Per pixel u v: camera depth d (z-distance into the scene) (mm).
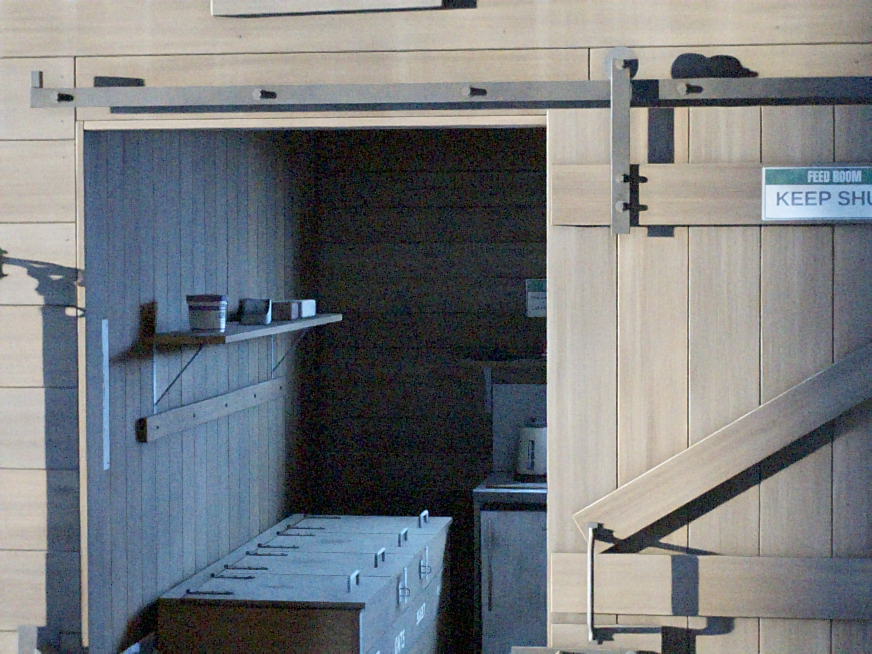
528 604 7426
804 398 4314
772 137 4318
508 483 7672
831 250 4310
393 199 8066
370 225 8084
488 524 7393
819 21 4331
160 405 5943
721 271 4346
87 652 4630
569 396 4405
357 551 6594
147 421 5727
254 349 7096
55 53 4582
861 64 4322
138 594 5730
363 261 8096
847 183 4281
